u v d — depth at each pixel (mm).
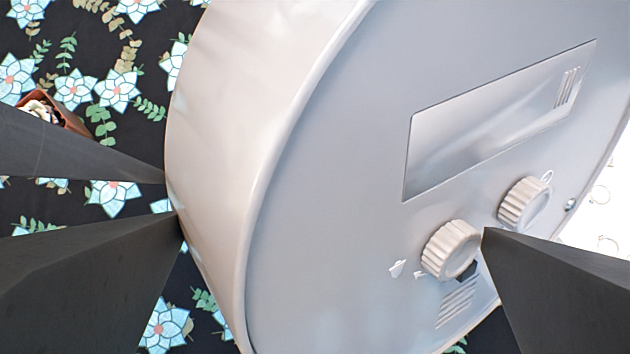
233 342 399
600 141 130
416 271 103
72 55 471
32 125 90
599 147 132
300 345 90
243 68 67
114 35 473
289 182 64
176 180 88
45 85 465
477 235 97
